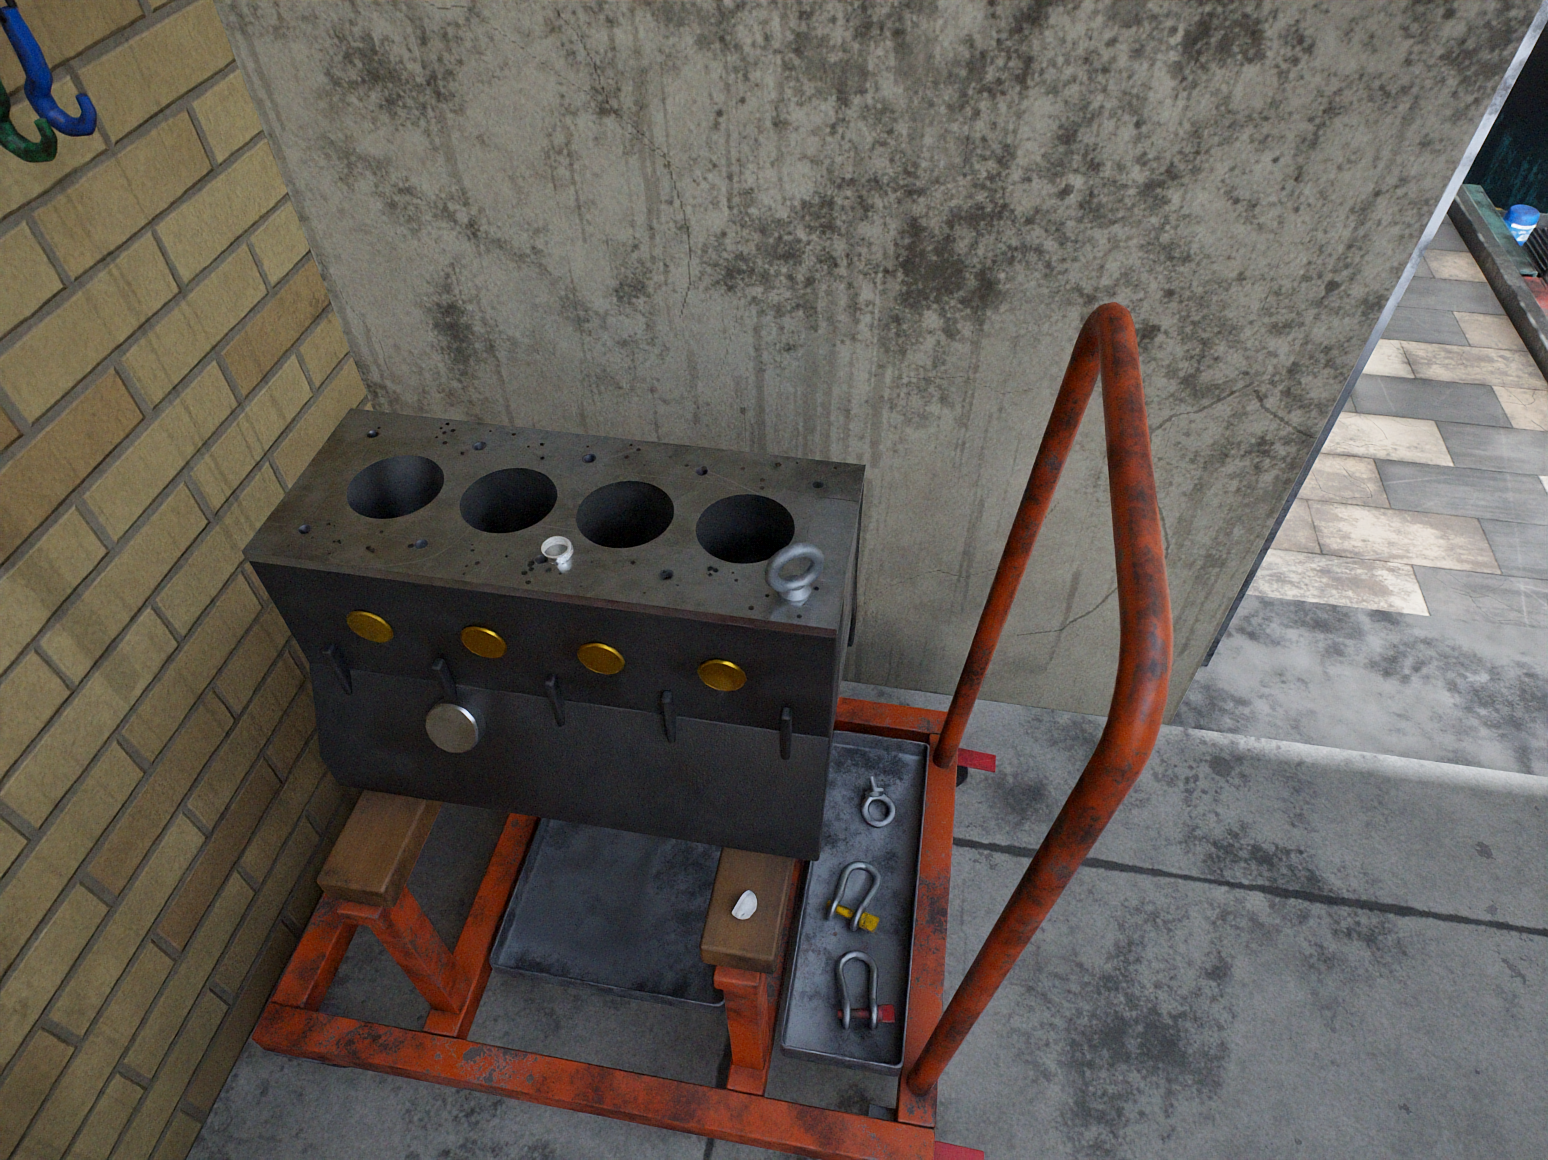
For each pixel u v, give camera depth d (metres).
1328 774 1.428
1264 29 0.797
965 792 1.411
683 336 1.118
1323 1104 1.133
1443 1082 1.148
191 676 1.011
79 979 0.914
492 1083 1.024
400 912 0.899
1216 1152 1.100
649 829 0.855
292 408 1.120
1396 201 0.877
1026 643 1.405
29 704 0.823
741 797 0.808
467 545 0.731
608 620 0.712
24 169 0.759
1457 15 0.768
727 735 0.789
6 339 0.762
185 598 0.989
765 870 0.842
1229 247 0.934
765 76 0.892
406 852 0.864
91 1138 0.954
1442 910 1.289
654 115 0.936
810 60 0.875
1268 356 1.010
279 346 1.084
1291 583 1.683
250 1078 1.158
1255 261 0.939
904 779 1.263
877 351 1.087
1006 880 1.320
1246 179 0.885
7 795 0.813
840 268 1.021
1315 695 1.524
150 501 0.927
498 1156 1.101
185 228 0.928
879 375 1.110
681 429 1.221
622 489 0.785
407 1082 1.154
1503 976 1.231
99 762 0.906
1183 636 1.338
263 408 1.070
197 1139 1.115
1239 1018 1.198
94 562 0.872
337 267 1.130
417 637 0.772
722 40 0.876
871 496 1.248
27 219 0.767
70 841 0.884
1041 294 1.003
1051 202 0.932
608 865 1.185
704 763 0.802
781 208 0.983
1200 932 1.271
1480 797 1.402
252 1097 1.144
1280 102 0.835
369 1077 1.158
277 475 1.108
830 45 0.863
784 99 0.904
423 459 0.802
